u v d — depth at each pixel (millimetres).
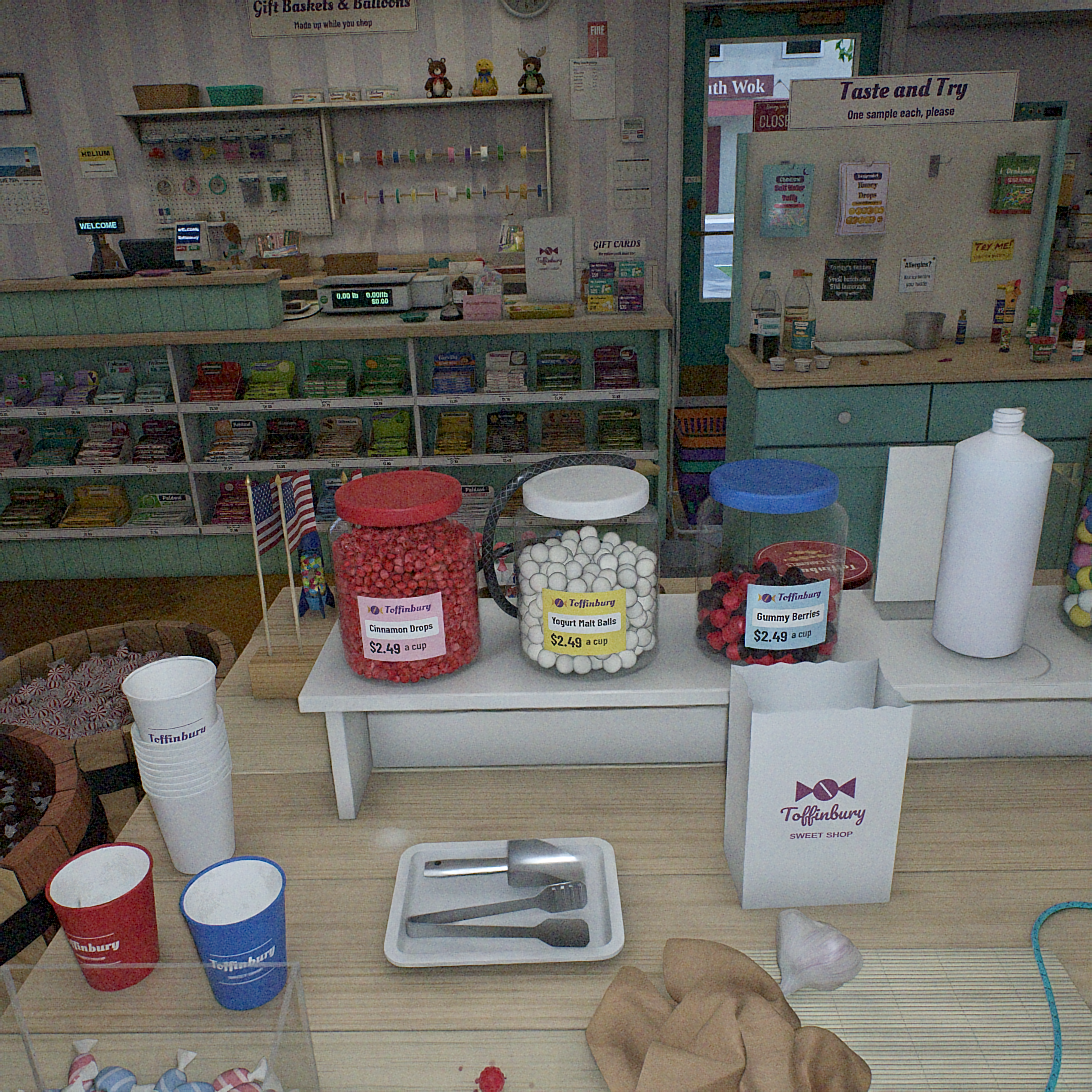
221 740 896
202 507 3603
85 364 3535
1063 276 4966
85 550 3662
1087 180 5363
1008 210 2707
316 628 1406
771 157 2742
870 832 826
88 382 3529
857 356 2709
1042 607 1047
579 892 841
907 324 2786
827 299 2881
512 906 842
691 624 1039
